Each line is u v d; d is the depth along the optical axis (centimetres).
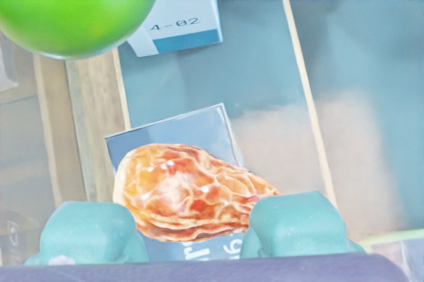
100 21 20.4
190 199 20.5
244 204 20.9
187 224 20.7
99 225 14.6
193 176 20.6
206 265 5.3
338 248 14.7
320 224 14.6
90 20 20.3
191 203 20.5
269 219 14.8
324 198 15.3
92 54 21.6
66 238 14.5
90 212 14.9
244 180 21.2
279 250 14.5
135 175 20.7
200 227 20.9
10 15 20.4
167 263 5.4
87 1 19.9
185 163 20.8
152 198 20.5
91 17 20.2
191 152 21.1
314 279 5.0
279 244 14.5
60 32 20.4
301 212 14.7
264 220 14.9
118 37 21.3
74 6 19.9
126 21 21.0
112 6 20.3
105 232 14.5
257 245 15.0
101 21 20.4
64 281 5.1
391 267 5.2
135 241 15.2
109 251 14.5
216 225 21.0
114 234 14.6
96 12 20.2
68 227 14.6
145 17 21.8
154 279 5.1
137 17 21.2
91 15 20.2
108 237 14.5
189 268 5.3
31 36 20.7
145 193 20.5
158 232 21.1
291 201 15.1
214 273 5.2
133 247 15.1
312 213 14.7
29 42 21.0
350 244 15.3
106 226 14.6
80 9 20.0
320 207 14.9
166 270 5.3
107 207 15.1
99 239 14.4
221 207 20.6
